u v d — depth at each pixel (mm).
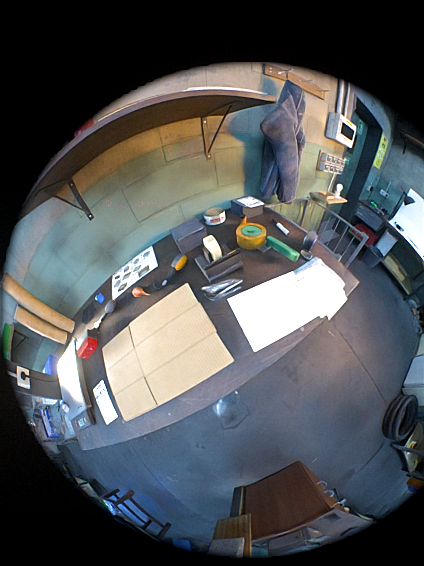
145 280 448
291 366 1134
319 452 755
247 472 701
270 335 363
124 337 348
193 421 926
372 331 1230
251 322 378
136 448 688
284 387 1061
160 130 134
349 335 1227
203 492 530
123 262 492
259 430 905
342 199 825
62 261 208
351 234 1776
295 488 400
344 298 404
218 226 562
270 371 1122
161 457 700
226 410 984
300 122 196
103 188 184
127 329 360
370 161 614
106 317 385
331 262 472
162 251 509
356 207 1403
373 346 1159
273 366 1139
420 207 593
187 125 166
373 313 1321
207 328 364
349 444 737
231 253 371
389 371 1014
